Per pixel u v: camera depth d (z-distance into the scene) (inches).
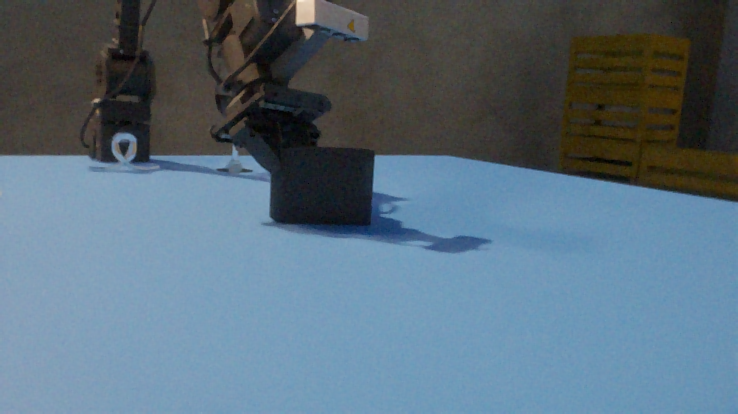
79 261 20.50
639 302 20.01
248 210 30.84
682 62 142.79
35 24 102.71
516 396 13.01
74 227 25.06
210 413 11.54
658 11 190.03
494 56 157.57
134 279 19.02
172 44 114.93
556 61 169.86
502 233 29.31
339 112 136.22
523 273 22.57
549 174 56.35
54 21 104.11
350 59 135.49
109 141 44.99
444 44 148.48
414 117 147.33
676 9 194.68
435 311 17.90
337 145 137.34
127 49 43.85
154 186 36.09
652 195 46.48
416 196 38.70
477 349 15.35
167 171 42.51
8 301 16.51
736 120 176.93
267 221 28.57
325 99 29.71
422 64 146.01
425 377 13.62
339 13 26.46
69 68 106.48
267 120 27.78
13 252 21.03
